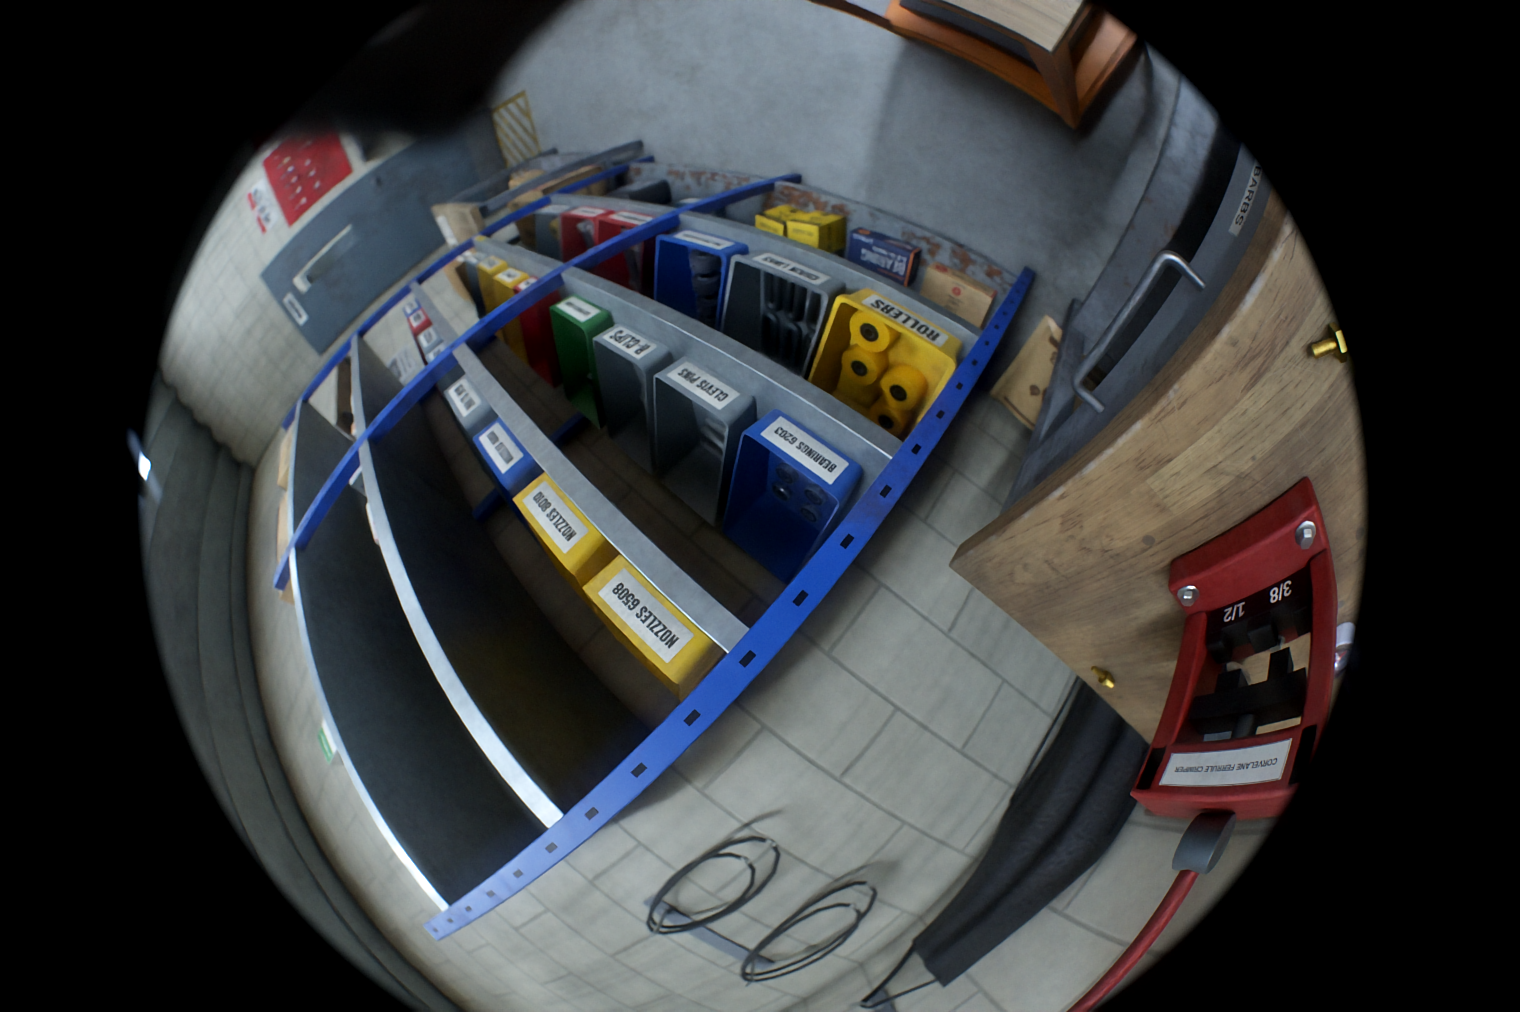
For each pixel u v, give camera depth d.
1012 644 0.733
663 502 0.900
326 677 0.286
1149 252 0.297
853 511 0.385
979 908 0.321
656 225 0.710
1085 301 0.495
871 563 0.831
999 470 0.937
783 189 0.853
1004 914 0.260
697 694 0.310
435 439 0.992
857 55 0.420
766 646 0.329
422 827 0.248
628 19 0.432
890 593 0.801
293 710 0.511
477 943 0.292
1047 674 0.692
